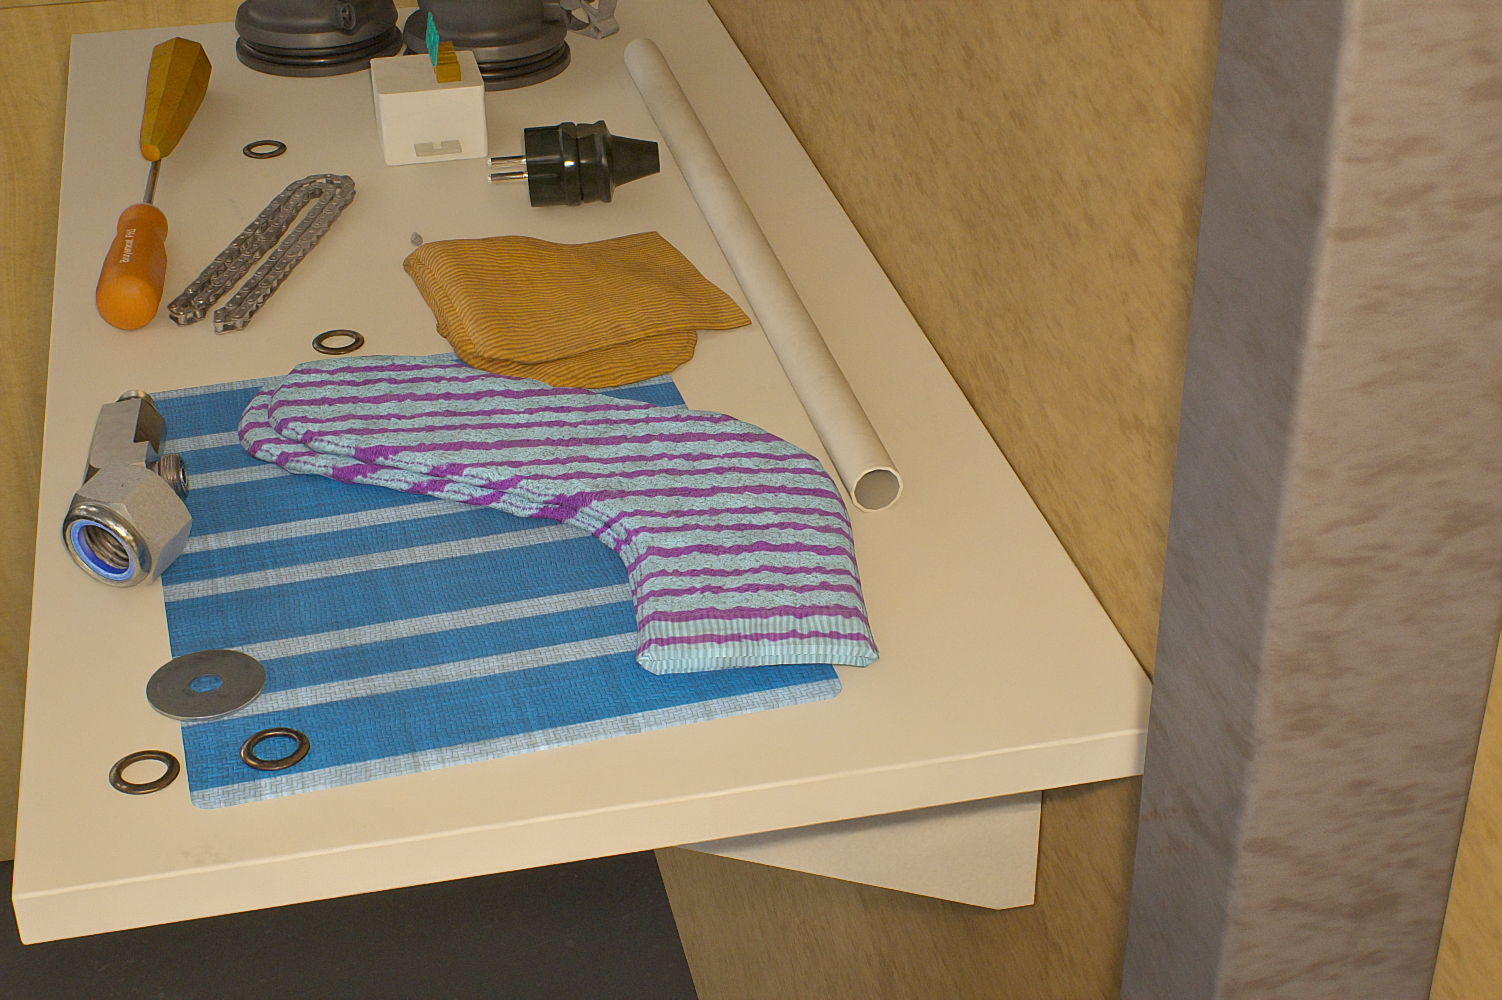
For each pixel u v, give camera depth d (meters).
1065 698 0.742
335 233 1.056
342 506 0.844
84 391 0.926
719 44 1.267
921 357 0.947
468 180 1.107
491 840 0.691
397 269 1.022
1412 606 0.513
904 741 0.723
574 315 0.951
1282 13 0.462
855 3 1.015
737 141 1.147
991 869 0.896
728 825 0.709
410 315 0.983
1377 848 0.549
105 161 1.130
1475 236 0.467
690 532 0.800
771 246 1.040
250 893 0.681
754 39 1.227
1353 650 0.516
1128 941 0.624
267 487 0.857
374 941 1.941
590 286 0.975
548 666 0.756
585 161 1.055
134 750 0.722
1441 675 0.526
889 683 0.750
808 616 0.755
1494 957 0.549
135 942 1.942
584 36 1.280
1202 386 0.526
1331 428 0.483
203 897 0.678
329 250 1.040
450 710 0.736
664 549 0.791
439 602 0.789
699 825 0.706
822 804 0.713
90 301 0.996
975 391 0.909
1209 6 0.643
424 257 0.959
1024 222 0.824
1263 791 0.531
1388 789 0.540
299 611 0.785
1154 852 0.596
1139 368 0.730
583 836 0.698
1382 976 0.573
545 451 0.849
